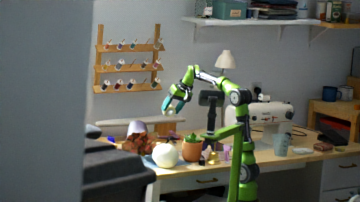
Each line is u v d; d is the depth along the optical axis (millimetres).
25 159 1649
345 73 5755
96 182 2518
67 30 1662
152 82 4920
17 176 1644
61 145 1687
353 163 4947
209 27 5106
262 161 4548
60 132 1682
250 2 5248
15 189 1646
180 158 4489
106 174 2575
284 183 5040
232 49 5219
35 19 1623
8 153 1628
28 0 1611
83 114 1704
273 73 5418
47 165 1676
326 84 5674
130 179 2621
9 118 1620
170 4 4938
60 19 1651
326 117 5627
